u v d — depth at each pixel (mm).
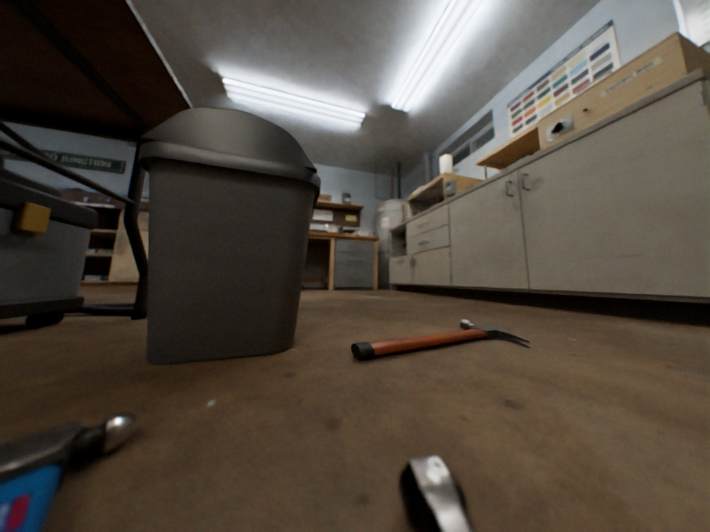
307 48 1472
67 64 425
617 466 131
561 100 1362
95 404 189
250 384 228
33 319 477
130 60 416
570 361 301
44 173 2086
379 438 152
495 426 166
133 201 525
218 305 297
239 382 232
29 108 537
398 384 231
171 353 277
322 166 2971
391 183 3275
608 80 743
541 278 875
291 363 285
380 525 98
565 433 159
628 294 661
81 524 98
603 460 135
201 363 282
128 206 522
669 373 265
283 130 340
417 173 2985
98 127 591
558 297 878
